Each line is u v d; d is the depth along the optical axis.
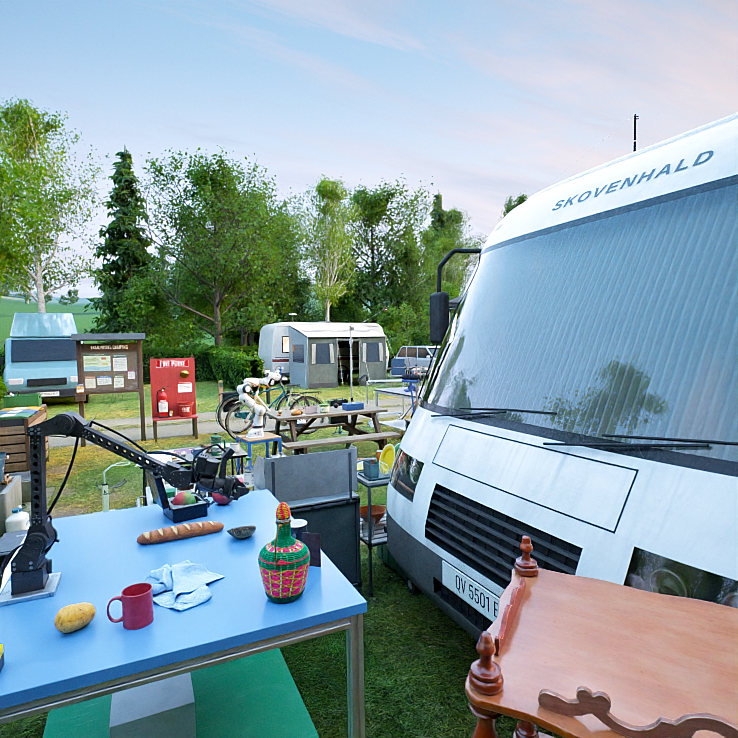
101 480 6.274
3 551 2.528
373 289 38.143
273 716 1.954
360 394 16.012
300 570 1.509
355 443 8.333
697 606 0.883
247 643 1.369
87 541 2.024
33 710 1.172
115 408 13.295
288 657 2.685
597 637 0.790
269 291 35.206
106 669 1.225
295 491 3.053
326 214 28.104
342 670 2.573
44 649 1.306
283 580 1.488
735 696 0.661
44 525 1.605
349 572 3.251
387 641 2.805
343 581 1.650
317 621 1.453
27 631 1.390
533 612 0.861
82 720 1.949
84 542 2.015
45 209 20.164
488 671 0.666
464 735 2.137
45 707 1.182
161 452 1.727
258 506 2.425
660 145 2.404
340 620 1.495
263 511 2.351
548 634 0.797
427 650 2.675
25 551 1.576
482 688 0.657
